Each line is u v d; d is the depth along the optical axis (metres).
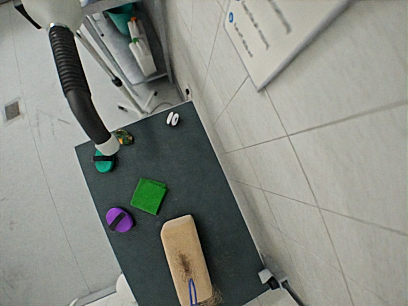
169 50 1.124
